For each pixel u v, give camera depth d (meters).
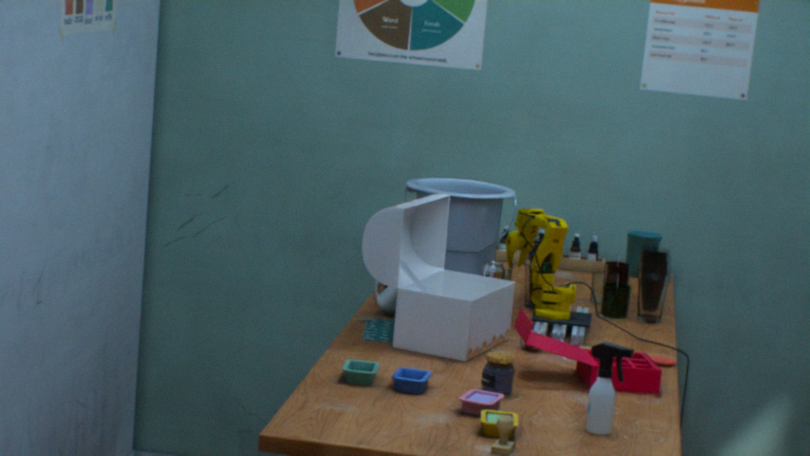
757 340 5.528
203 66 5.679
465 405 3.751
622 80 5.453
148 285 5.850
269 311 5.792
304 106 5.645
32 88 4.570
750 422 5.579
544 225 4.563
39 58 4.597
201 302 5.828
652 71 5.431
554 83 5.492
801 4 5.318
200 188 5.757
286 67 5.632
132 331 5.798
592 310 4.883
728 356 5.553
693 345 5.566
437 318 4.216
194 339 5.856
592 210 5.544
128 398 5.845
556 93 5.496
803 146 5.394
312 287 5.751
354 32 5.572
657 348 4.498
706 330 5.550
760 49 5.363
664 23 5.398
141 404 5.932
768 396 5.554
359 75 5.595
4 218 4.476
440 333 4.218
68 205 4.978
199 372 5.875
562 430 3.694
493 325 4.340
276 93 5.653
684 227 5.503
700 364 5.573
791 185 5.422
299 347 5.797
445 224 4.492
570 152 5.522
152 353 5.892
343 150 5.649
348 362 3.972
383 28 5.553
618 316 4.795
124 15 5.300
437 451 3.476
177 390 5.900
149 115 5.700
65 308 5.060
